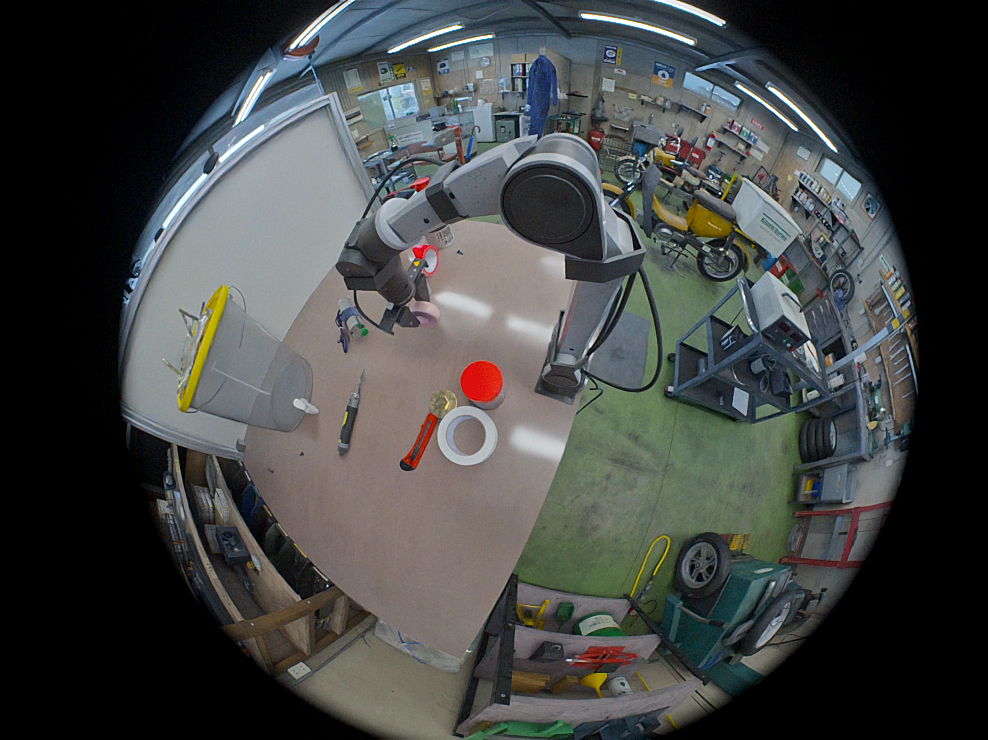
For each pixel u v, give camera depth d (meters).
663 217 1.339
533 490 0.406
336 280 0.667
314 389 0.495
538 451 0.437
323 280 0.678
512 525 0.377
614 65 1.295
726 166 2.012
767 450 1.000
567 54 1.332
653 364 1.329
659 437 1.146
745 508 0.860
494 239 0.690
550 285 0.601
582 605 0.706
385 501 0.390
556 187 0.097
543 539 0.959
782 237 0.712
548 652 0.337
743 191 0.826
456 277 0.624
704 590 0.472
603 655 0.330
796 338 0.429
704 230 1.199
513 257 0.650
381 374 0.509
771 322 0.480
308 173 0.382
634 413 1.212
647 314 1.482
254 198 0.240
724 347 0.855
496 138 3.253
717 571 0.491
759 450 1.015
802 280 1.317
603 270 0.142
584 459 1.126
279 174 0.277
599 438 1.167
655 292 1.567
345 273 0.224
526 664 0.337
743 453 1.031
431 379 0.502
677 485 1.019
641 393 1.257
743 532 0.781
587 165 0.102
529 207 0.113
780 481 0.863
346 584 0.279
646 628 0.601
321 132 0.309
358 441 0.442
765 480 0.907
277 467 0.392
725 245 1.176
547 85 1.423
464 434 0.453
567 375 0.339
